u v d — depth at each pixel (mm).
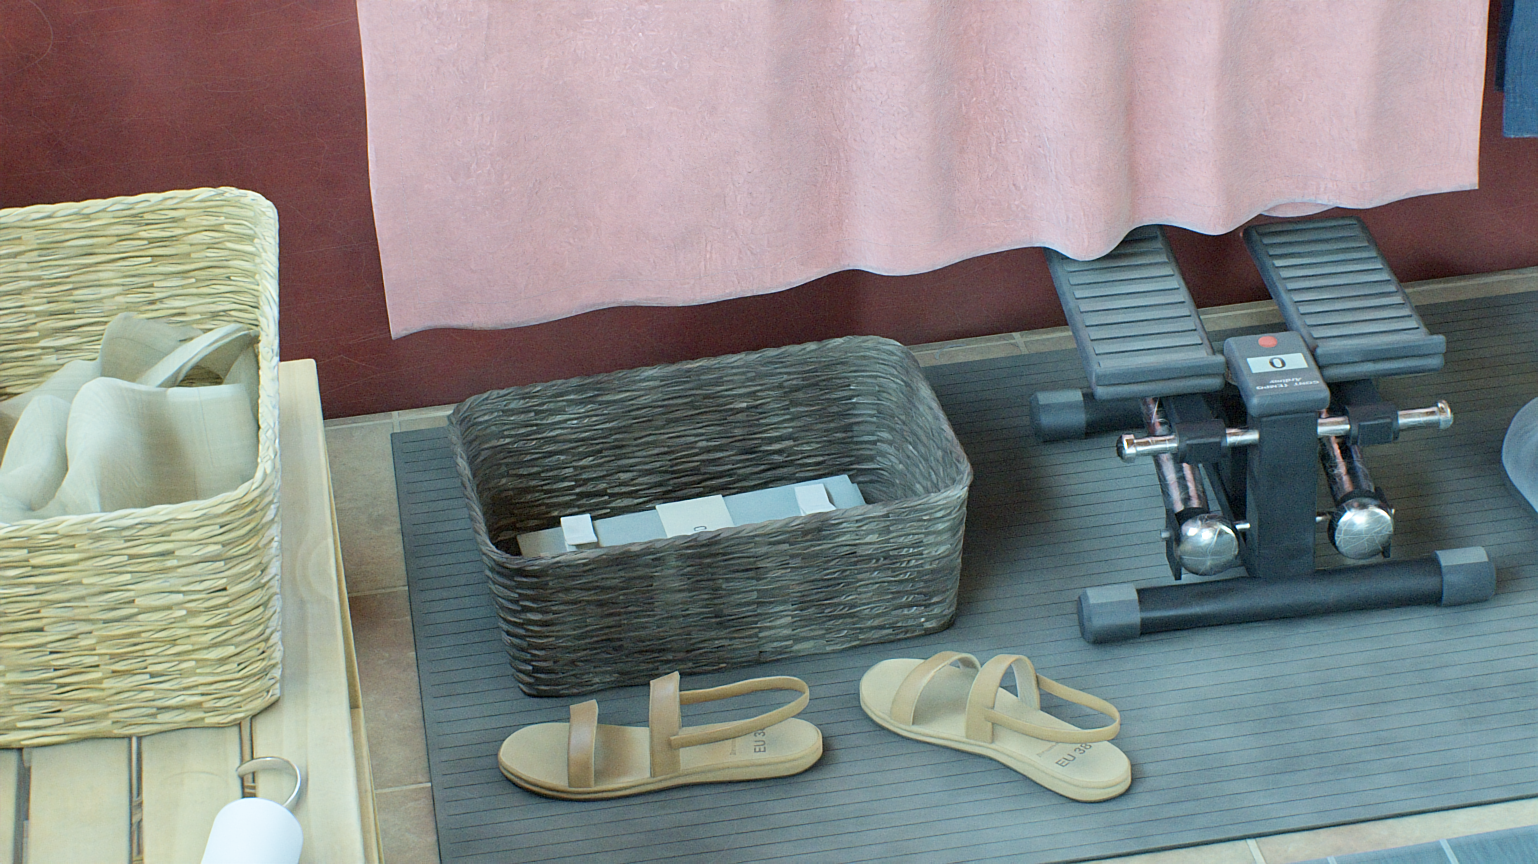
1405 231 3528
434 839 2842
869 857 2779
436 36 2951
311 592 2324
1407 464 3244
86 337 2497
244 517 2113
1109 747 2853
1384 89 3098
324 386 3425
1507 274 3559
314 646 2268
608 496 3211
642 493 3215
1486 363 3395
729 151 3034
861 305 3473
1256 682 2956
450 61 2961
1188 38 3049
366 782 2604
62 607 2128
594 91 3006
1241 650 2998
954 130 3073
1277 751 2870
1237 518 3106
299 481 2449
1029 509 3214
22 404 2486
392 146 3000
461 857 2811
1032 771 2847
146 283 2485
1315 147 3128
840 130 3071
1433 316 3482
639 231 3065
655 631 2974
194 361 2407
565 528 3159
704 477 3222
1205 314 3525
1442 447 3265
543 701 2994
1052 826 2801
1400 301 3091
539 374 3455
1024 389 3404
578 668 2978
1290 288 3127
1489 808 2795
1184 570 3110
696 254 3077
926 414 3101
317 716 2199
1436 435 3284
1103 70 3029
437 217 3034
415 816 2870
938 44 3014
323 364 3413
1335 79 3091
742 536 2932
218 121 3276
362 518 3279
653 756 2854
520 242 3045
